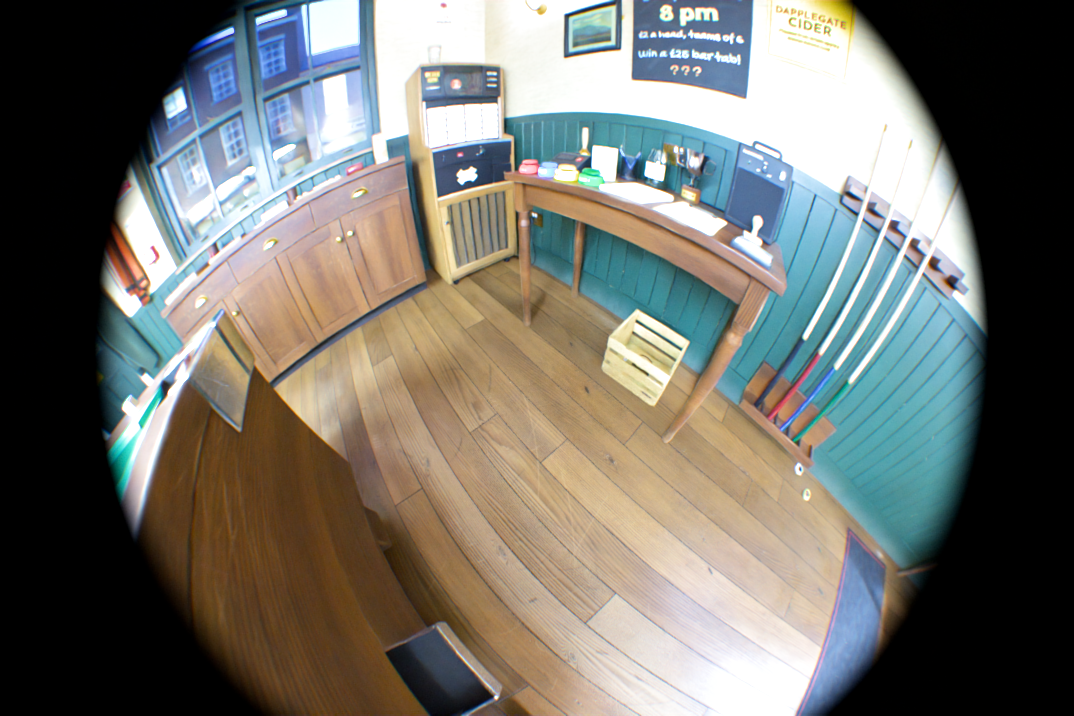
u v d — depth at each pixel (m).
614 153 0.719
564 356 1.218
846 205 0.257
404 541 0.612
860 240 0.264
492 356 1.214
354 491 0.445
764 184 0.418
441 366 1.165
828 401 0.532
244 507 0.097
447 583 0.535
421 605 0.460
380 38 0.511
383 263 1.258
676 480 0.782
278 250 0.697
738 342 0.507
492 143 1.199
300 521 0.190
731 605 0.383
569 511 0.738
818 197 0.350
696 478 0.775
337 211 0.877
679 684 0.221
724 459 0.809
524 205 0.913
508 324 1.372
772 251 0.473
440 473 0.813
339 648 0.080
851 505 0.377
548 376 1.136
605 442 0.916
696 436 0.901
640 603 0.484
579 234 1.254
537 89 0.970
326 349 1.228
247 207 0.572
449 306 1.489
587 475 0.827
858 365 0.355
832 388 0.508
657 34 0.397
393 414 0.968
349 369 1.127
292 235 0.731
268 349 0.839
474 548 0.636
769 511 0.593
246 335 0.679
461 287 1.632
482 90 0.996
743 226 0.548
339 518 0.305
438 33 0.695
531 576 0.580
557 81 0.862
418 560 0.575
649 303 1.225
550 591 0.543
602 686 0.277
